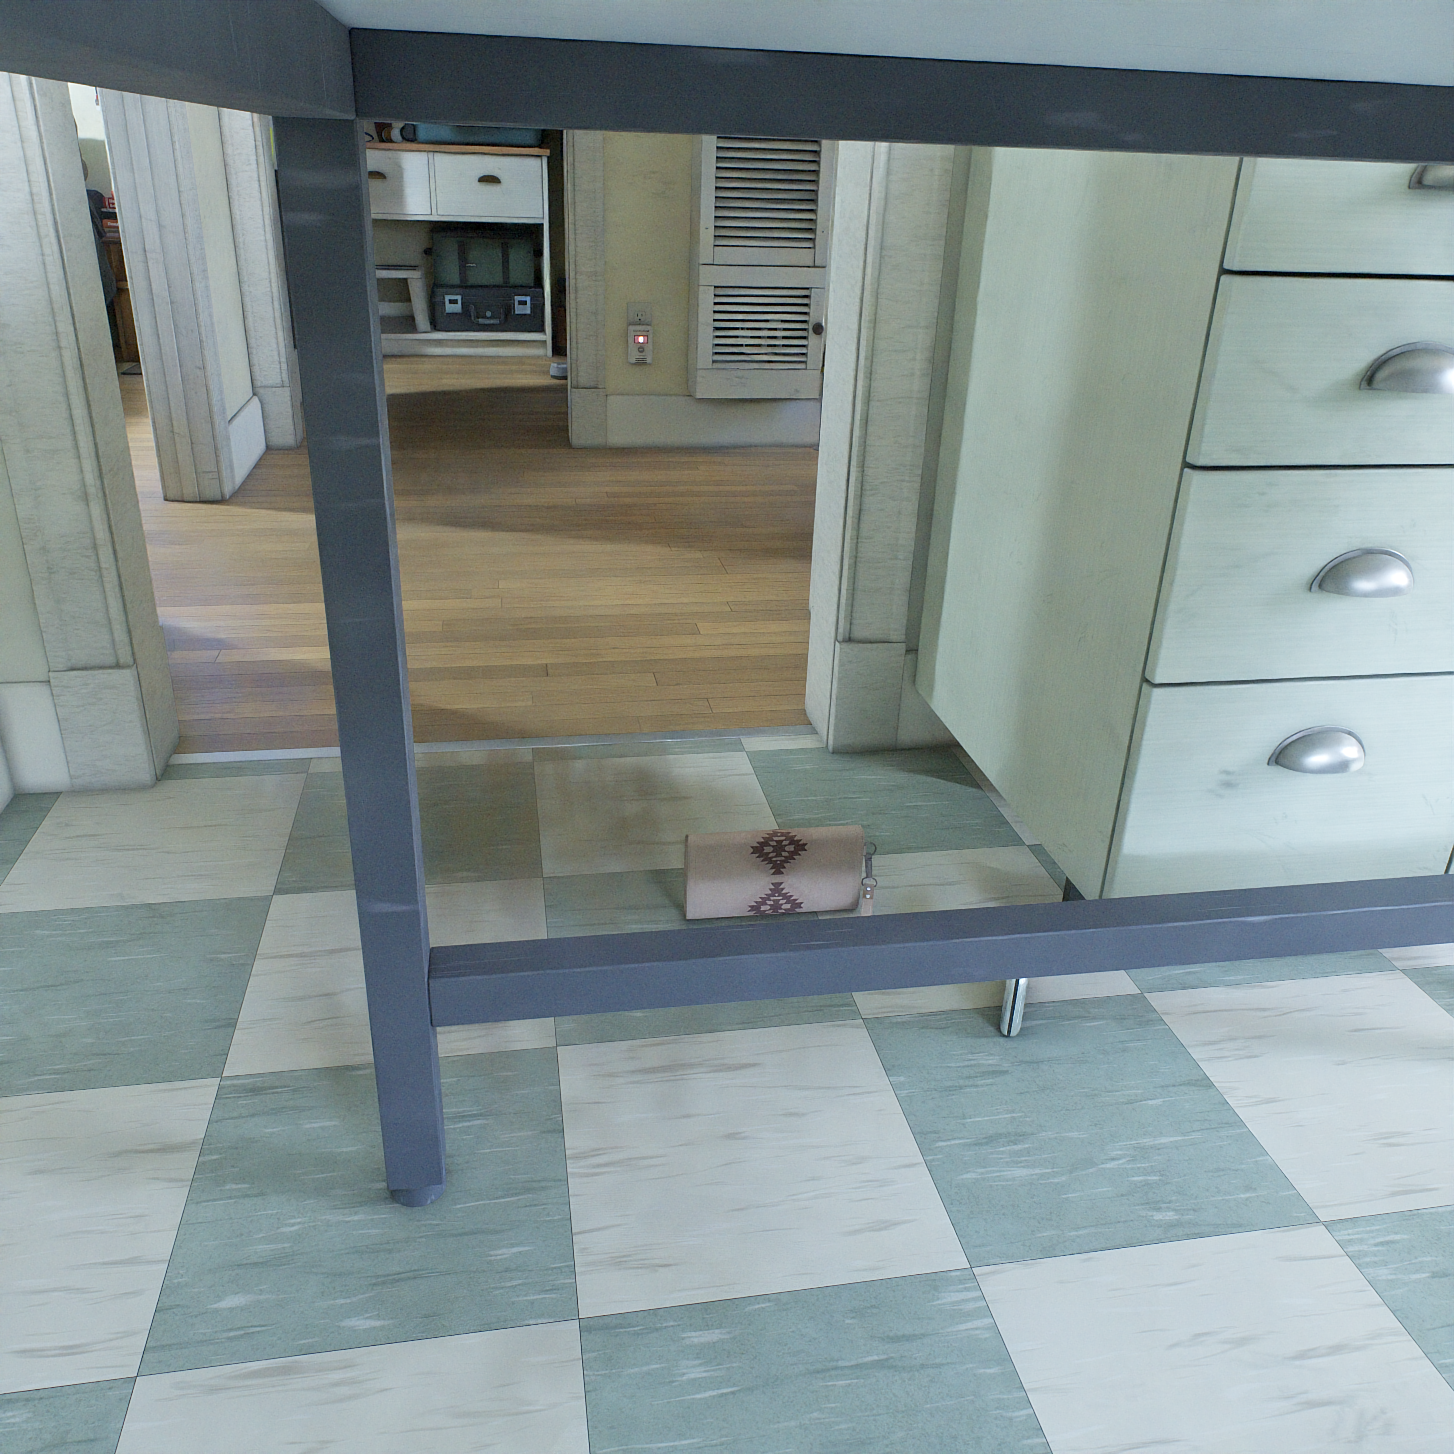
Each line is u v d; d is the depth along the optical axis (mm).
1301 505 1058
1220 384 998
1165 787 1157
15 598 1496
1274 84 736
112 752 1576
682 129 690
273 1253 938
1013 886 1457
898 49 654
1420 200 963
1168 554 1072
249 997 1218
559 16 557
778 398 3463
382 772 822
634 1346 876
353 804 828
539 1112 1086
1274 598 1092
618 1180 1017
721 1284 926
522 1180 1013
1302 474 1045
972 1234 978
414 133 4717
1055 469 1277
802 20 538
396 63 653
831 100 697
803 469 3408
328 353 707
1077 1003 1255
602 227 3327
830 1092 1122
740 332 3371
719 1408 834
